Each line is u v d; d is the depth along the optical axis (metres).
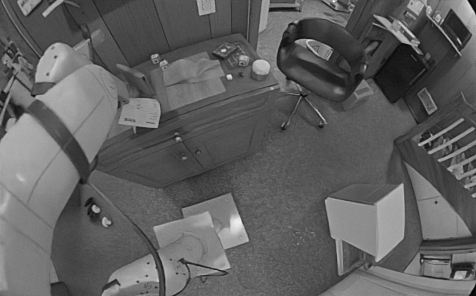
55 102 0.073
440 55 0.662
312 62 1.085
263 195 1.273
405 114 1.546
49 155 0.068
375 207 0.636
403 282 0.431
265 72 0.546
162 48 0.632
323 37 0.953
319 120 1.488
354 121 1.488
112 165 0.611
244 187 1.296
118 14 0.387
